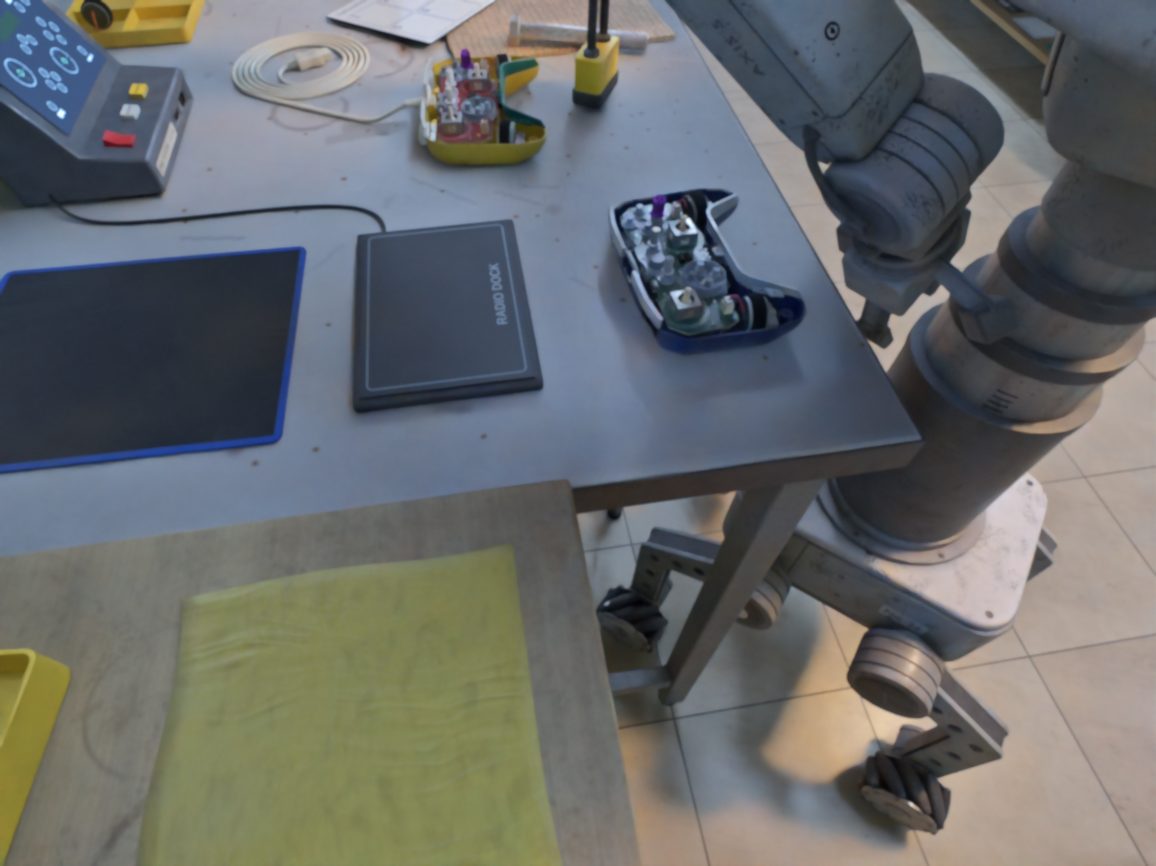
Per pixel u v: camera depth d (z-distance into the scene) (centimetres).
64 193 51.4
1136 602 111.3
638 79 64.1
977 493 62.7
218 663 26.9
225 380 41.8
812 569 78.1
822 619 109.6
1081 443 130.1
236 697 26.1
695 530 119.1
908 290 45.3
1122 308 45.3
